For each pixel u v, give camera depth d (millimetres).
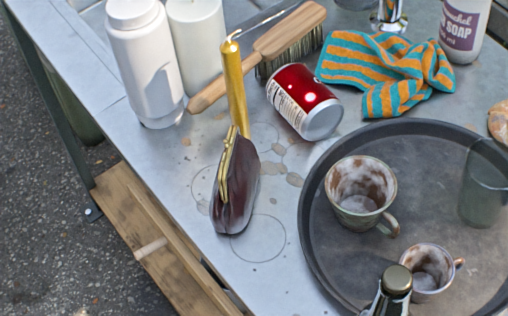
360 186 809
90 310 1645
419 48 865
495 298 746
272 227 814
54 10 1052
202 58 848
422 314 742
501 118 853
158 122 885
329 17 997
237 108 806
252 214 824
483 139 837
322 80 926
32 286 1686
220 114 907
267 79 922
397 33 974
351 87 921
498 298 746
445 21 888
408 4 1008
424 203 815
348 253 786
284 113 856
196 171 861
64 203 1814
